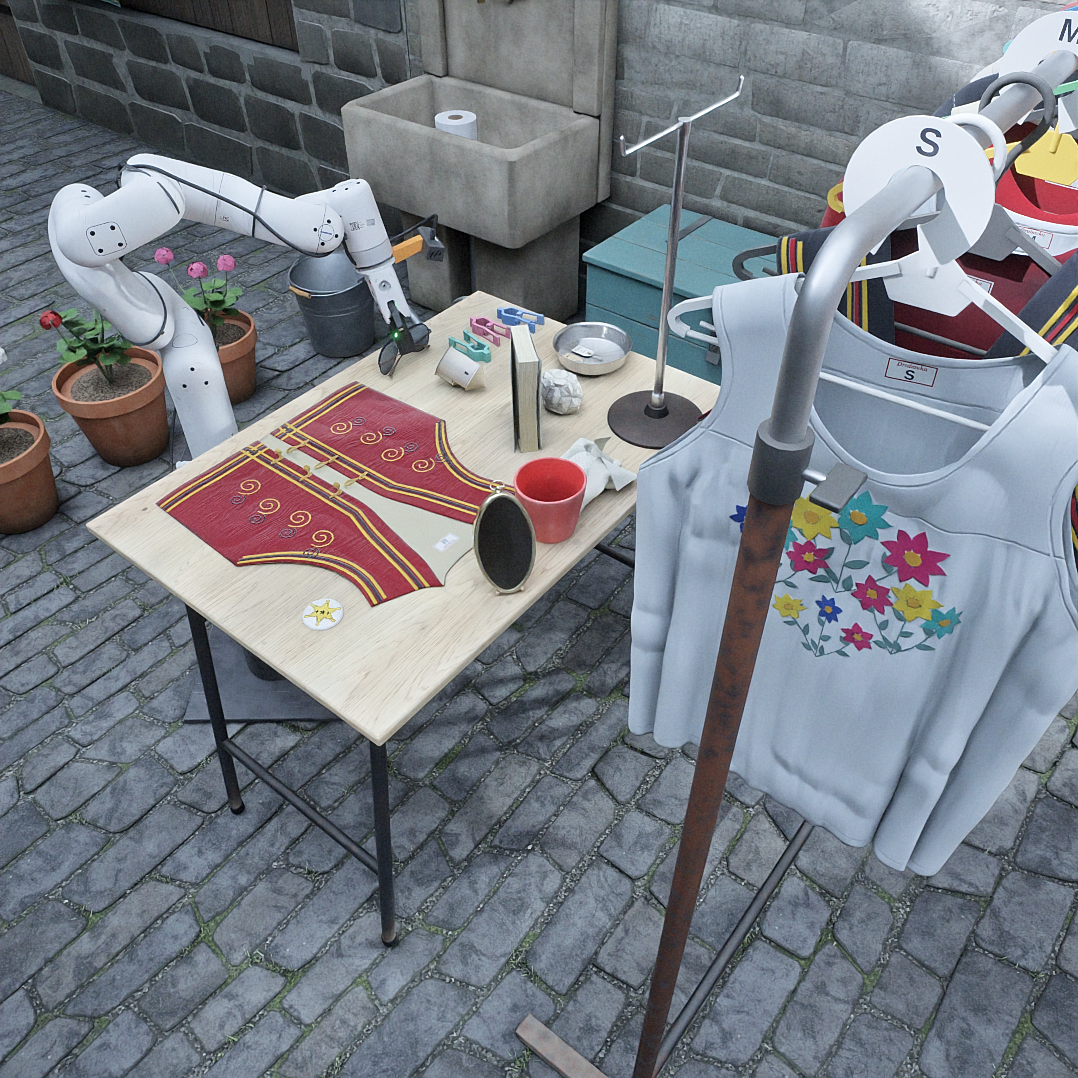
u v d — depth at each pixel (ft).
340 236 4.980
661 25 8.548
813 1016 5.280
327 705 3.926
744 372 2.534
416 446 5.162
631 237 8.942
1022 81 2.107
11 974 5.448
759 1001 5.342
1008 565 2.394
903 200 1.667
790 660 3.049
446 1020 5.274
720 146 8.849
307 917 5.716
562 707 6.879
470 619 4.251
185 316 5.441
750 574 1.993
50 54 15.415
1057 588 2.365
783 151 8.496
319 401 5.471
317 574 4.463
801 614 2.902
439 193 9.256
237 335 9.456
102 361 8.261
